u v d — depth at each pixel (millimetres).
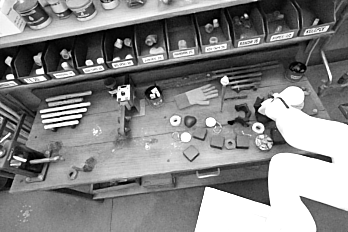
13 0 740
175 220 1634
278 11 896
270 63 1161
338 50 1224
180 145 1017
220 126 1040
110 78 1171
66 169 1038
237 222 472
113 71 900
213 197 868
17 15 742
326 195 378
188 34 944
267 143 922
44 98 1314
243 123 1002
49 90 1250
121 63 873
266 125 1006
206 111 1099
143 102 1187
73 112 1175
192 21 870
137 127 1109
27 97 1328
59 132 1167
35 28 743
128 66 894
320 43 1105
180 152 997
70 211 1792
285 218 383
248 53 1158
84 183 999
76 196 1445
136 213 1704
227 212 831
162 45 929
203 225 819
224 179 1569
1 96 1229
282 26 882
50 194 1901
